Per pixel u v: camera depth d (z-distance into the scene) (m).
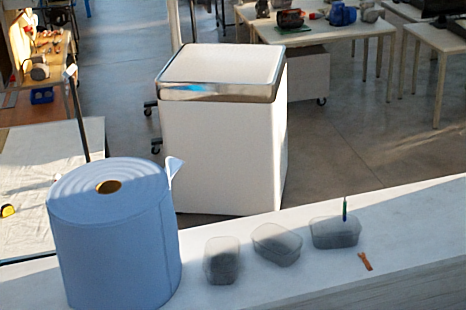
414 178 4.182
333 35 4.868
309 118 5.096
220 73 3.471
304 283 1.835
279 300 1.776
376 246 1.994
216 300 1.775
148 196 1.640
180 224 3.732
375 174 4.240
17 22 4.555
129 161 1.818
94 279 1.616
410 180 4.159
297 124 4.994
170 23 4.561
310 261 1.930
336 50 6.688
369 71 6.080
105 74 6.129
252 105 3.374
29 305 1.769
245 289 1.816
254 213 3.743
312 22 5.216
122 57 6.596
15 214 2.527
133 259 1.614
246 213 3.750
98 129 3.252
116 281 1.624
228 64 3.606
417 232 2.060
